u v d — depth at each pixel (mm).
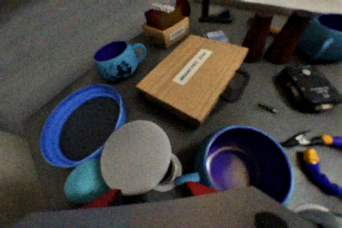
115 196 70
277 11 372
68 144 246
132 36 435
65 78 346
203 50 261
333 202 139
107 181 91
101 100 295
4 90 260
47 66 301
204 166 132
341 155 161
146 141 103
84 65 367
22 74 271
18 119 306
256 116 215
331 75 230
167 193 178
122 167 95
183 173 189
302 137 172
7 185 196
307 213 128
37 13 241
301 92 197
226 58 238
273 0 381
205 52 257
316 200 143
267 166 161
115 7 346
